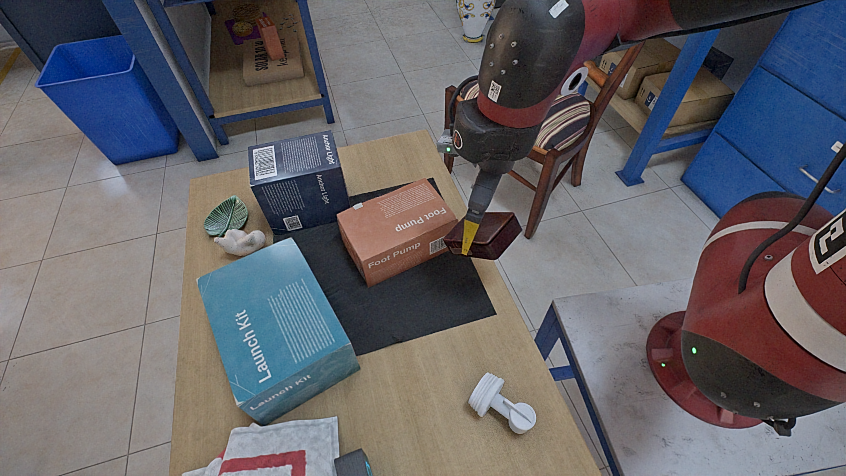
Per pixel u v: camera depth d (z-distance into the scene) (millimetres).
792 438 648
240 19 2482
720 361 377
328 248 835
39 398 1340
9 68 2664
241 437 586
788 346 311
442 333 715
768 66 1401
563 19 371
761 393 353
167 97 1764
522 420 577
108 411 1308
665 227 1712
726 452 639
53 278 1632
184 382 673
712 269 448
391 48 2698
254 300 638
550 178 1407
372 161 997
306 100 2067
